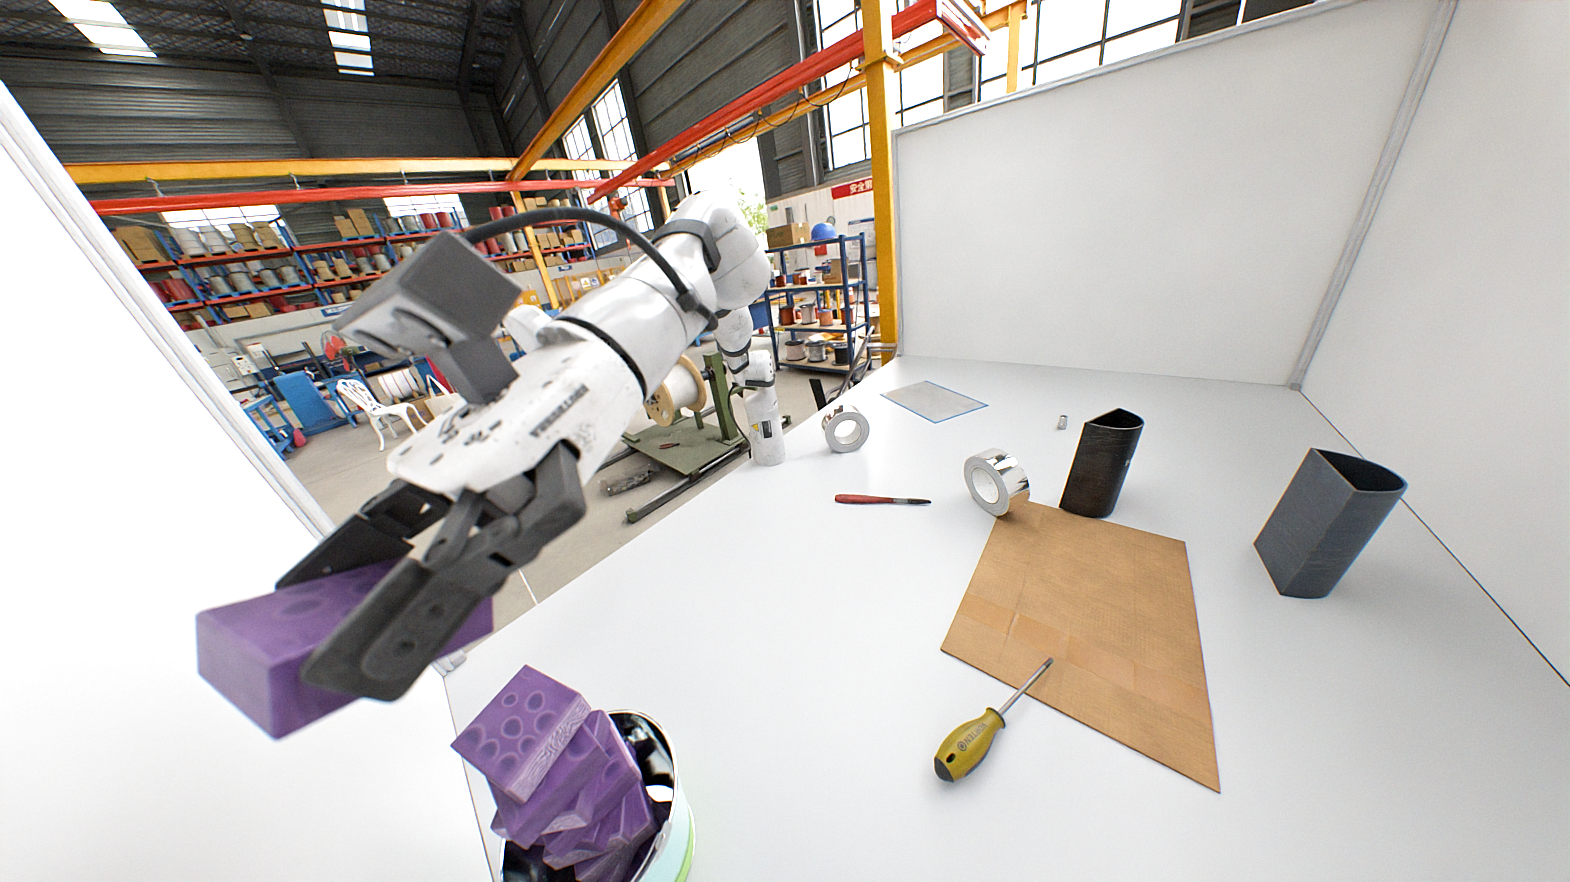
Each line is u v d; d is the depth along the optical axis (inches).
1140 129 38.76
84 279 11.12
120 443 9.44
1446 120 23.67
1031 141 45.60
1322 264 33.93
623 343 8.07
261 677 3.69
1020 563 24.52
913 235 60.59
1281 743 13.74
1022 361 57.64
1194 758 13.90
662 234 10.65
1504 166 19.25
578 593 28.48
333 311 415.85
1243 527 23.63
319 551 5.92
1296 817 11.84
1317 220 33.05
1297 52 29.79
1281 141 32.58
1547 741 11.67
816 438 45.99
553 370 6.78
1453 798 11.17
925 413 47.36
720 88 464.59
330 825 8.98
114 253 12.13
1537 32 17.91
